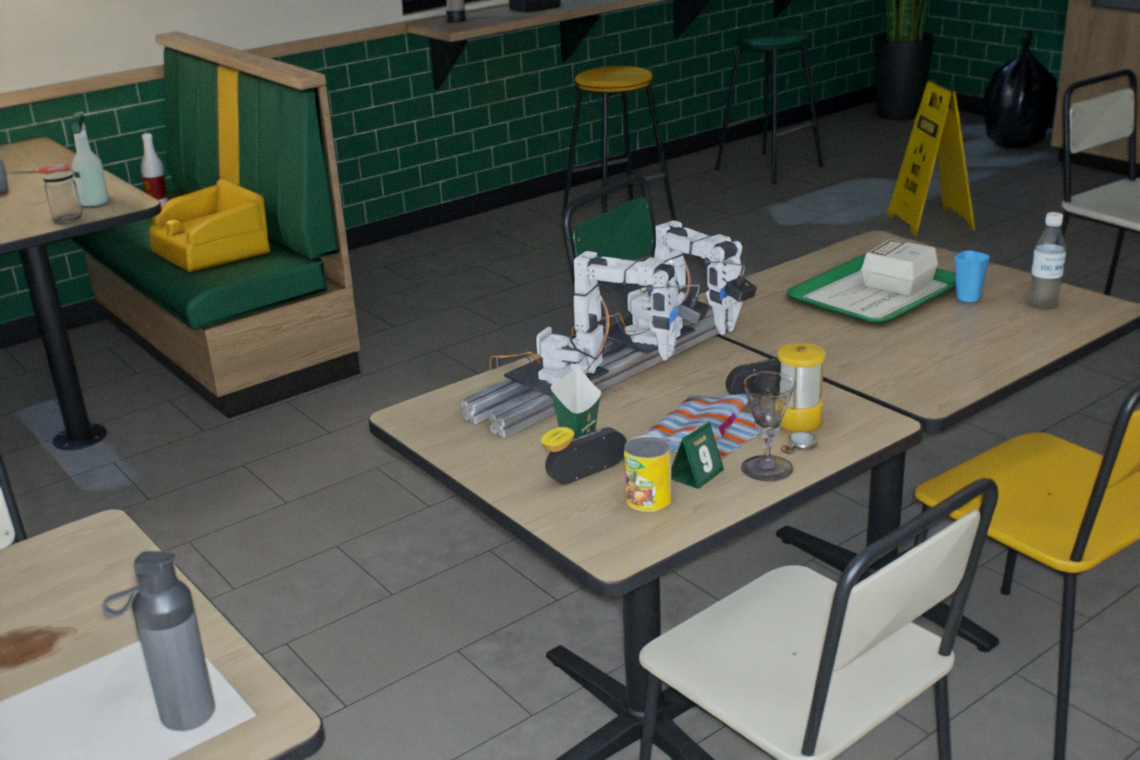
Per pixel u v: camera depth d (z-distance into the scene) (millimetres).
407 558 3323
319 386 4296
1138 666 2781
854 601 1800
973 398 2356
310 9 5085
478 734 2697
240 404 4129
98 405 4264
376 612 3114
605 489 2130
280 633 3058
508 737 2684
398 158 5553
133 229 4473
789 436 2241
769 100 6881
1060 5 6452
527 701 2785
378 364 4443
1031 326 2634
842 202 5783
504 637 2996
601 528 2021
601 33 6023
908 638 2184
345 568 3296
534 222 5760
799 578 2362
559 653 2877
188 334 4084
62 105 4604
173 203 4201
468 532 3422
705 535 1986
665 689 2709
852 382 2443
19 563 2020
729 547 3289
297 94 3920
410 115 5520
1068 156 4159
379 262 5390
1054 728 2620
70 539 2077
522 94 5853
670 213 5637
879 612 1859
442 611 3103
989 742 2593
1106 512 2514
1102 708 2666
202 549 3416
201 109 4531
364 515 3530
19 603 1918
